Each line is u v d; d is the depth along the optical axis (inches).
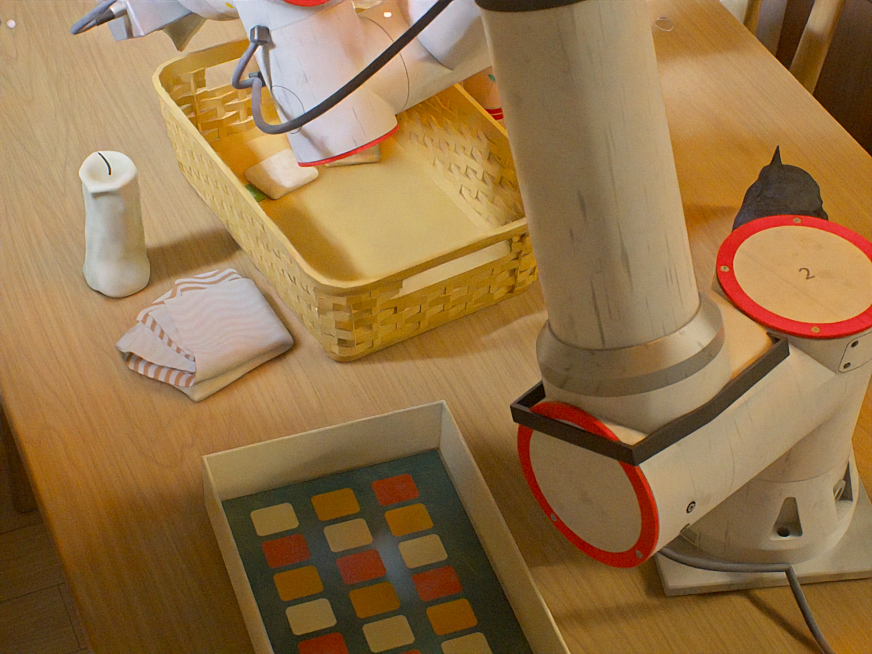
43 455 50.30
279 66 48.18
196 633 46.04
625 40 37.01
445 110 58.39
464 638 45.98
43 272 55.94
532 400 43.25
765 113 63.95
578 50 36.68
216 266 56.53
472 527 48.73
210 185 56.71
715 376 40.72
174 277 56.05
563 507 43.03
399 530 48.54
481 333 54.82
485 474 50.56
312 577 47.21
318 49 47.84
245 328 53.17
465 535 48.51
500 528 46.83
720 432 41.25
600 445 40.42
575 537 43.26
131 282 54.99
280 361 53.52
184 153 57.94
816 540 47.73
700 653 46.32
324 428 48.81
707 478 41.25
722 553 47.95
